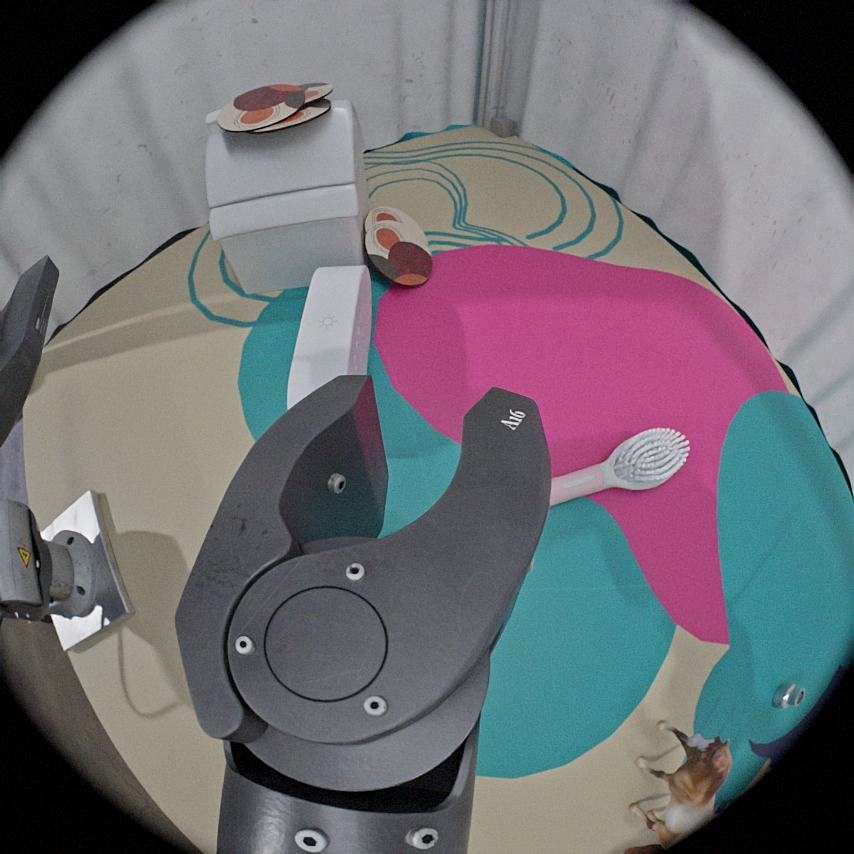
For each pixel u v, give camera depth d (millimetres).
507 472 97
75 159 282
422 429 391
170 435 387
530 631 311
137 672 273
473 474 96
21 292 94
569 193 567
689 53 246
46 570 233
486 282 471
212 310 459
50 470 362
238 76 368
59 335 460
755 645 276
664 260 508
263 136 314
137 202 434
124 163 363
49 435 384
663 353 433
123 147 340
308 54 391
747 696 247
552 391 409
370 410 147
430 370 418
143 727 242
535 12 381
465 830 51
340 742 51
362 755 57
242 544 82
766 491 355
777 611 289
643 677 282
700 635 293
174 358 429
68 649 256
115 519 343
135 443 382
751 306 459
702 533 340
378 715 55
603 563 334
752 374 425
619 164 537
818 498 343
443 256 489
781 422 394
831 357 336
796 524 332
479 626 67
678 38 236
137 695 260
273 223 368
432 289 465
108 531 337
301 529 105
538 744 261
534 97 548
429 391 408
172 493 360
